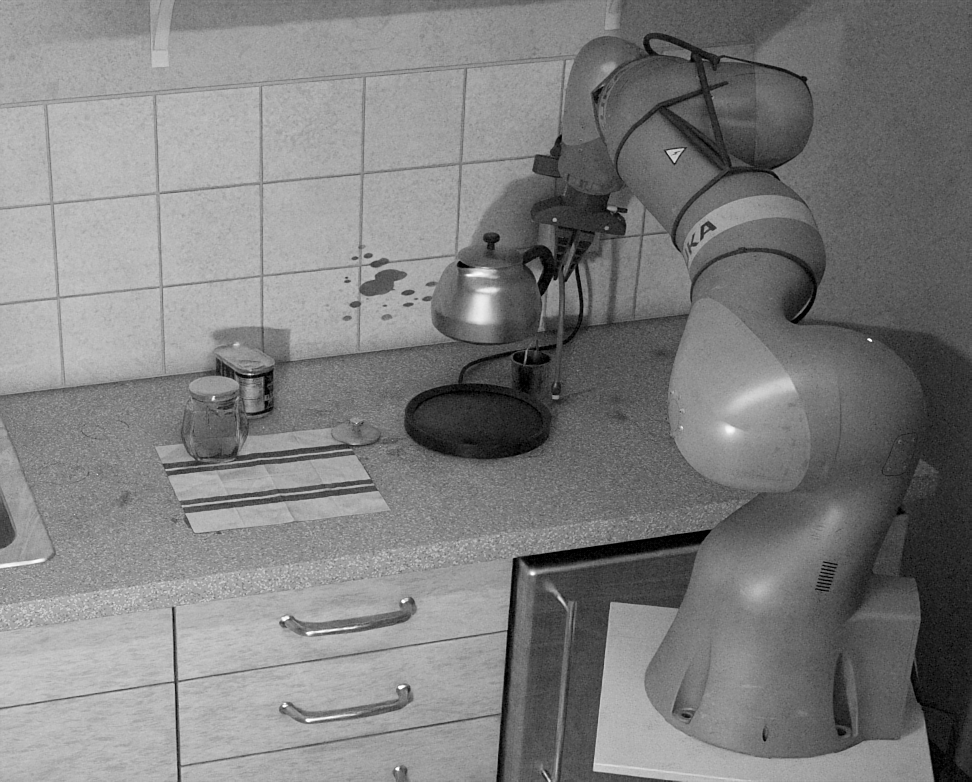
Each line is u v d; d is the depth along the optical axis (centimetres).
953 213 307.5
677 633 201.9
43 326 276.9
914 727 200.3
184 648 243.5
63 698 243.2
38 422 272.9
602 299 298.5
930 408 321.5
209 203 273.8
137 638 240.9
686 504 248.3
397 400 277.5
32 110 260.5
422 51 271.1
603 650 256.0
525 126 280.2
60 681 241.3
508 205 286.1
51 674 240.4
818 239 195.6
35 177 265.4
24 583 233.1
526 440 260.7
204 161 270.4
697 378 184.4
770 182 198.0
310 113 270.7
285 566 236.2
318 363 289.5
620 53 242.9
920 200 304.9
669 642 203.6
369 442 264.6
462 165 280.9
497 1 270.2
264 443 265.5
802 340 182.9
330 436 267.2
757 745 195.7
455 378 283.9
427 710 258.8
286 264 281.7
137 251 274.7
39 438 268.3
